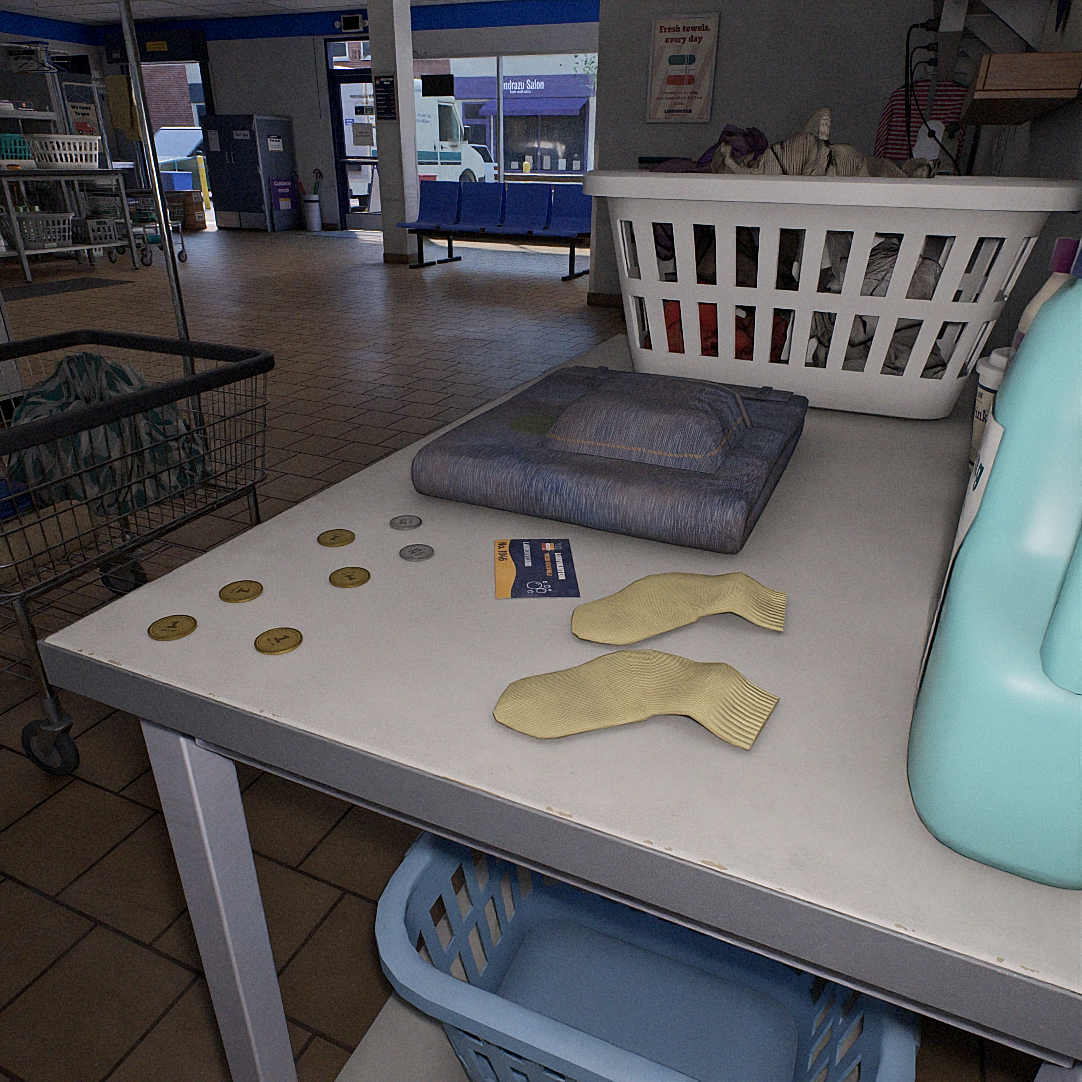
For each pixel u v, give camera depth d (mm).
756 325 868
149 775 1486
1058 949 282
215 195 12050
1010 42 2602
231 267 8151
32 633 1335
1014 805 294
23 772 1488
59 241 7277
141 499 1599
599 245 6162
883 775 361
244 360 1599
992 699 286
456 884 1274
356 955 1158
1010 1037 330
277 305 6141
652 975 914
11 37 11633
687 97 5504
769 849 321
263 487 2780
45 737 1421
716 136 5534
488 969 877
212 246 9964
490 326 5511
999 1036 332
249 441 3223
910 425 850
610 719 388
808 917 301
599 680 415
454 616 481
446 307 6182
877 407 868
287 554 552
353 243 10590
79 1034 1048
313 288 6954
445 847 797
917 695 388
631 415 618
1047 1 2077
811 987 855
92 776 1481
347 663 434
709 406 640
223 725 408
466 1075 817
